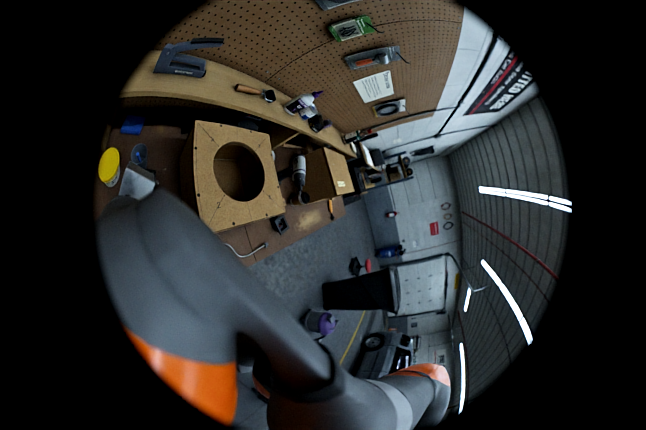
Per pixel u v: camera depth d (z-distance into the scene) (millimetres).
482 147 1985
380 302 1778
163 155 278
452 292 4792
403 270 5687
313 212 1085
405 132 1568
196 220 55
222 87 273
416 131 1572
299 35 260
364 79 573
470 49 192
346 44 336
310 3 129
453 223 4663
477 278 2936
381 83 614
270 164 500
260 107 419
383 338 3108
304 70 449
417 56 375
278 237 746
